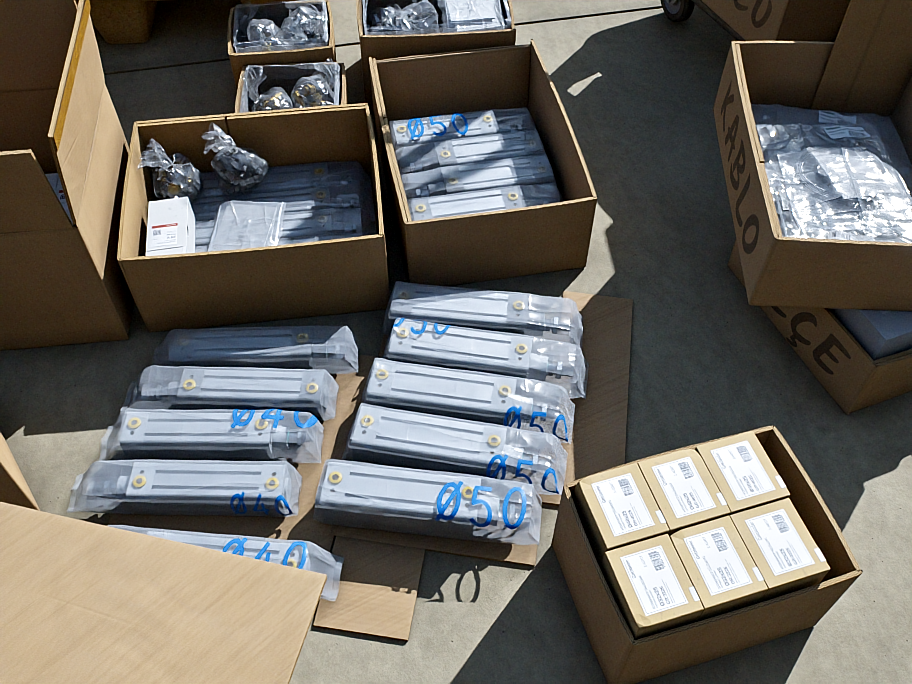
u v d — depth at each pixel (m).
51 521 0.966
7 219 1.202
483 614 1.168
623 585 0.995
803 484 1.106
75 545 0.948
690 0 1.901
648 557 1.015
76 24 1.256
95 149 1.331
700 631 1.004
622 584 0.996
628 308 1.474
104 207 1.355
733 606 1.007
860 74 1.452
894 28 1.384
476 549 1.216
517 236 1.437
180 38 1.922
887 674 1.126
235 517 1.242
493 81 1.698
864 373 1.284
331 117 1.528
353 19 1.969
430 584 1.192
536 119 1.706
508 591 1.187
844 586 1.046
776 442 1.142
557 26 1.959
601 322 1.455
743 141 1.322
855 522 1.251
